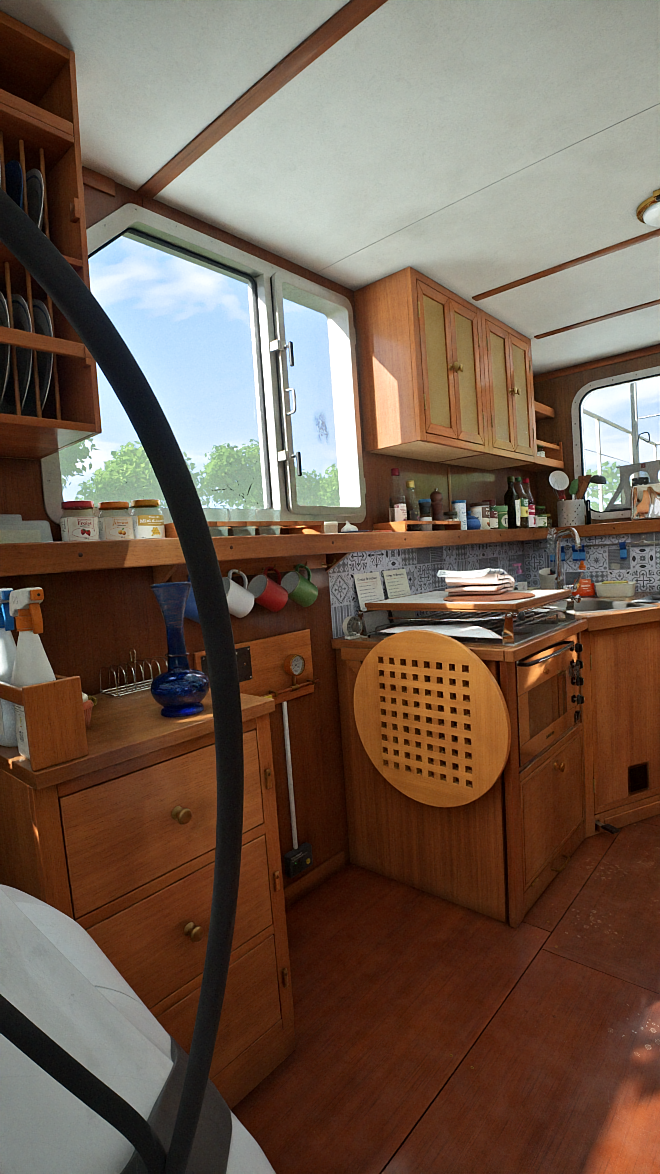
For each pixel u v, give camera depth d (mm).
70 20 906
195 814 1027
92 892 880
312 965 1481
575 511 3009
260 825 1145
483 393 2238
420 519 2214
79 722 859
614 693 2044
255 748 1135
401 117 1191
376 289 1947
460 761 1545
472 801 1630
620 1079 1083
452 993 1349
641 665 2088
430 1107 1062
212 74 1045
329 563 1874
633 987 1315
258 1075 1138
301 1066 1175
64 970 135
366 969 1453
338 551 1697
